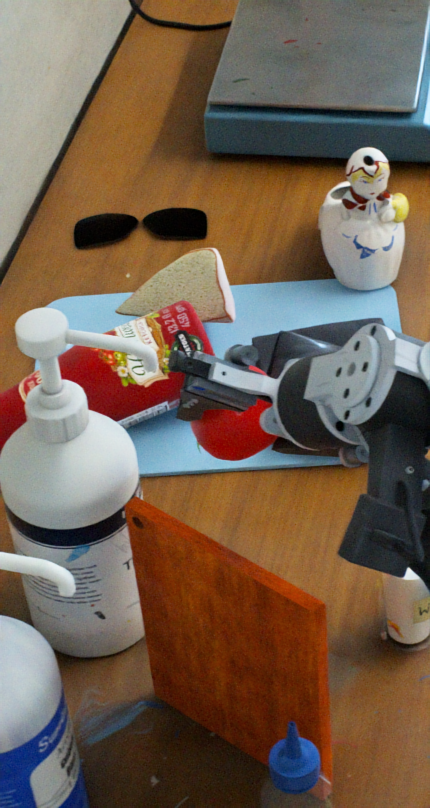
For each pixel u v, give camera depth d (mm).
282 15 1770
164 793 1173
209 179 1686
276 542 1335
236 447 1092
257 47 1728
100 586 1208
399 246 1518
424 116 1643
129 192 1680
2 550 1349
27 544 1190
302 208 1641
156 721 1219
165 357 1375
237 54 1720
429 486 938
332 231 1516
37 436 1147
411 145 1653
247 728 1168
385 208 1489
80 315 1543
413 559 863
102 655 1260
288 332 1415
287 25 1755
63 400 1135
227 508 1364
